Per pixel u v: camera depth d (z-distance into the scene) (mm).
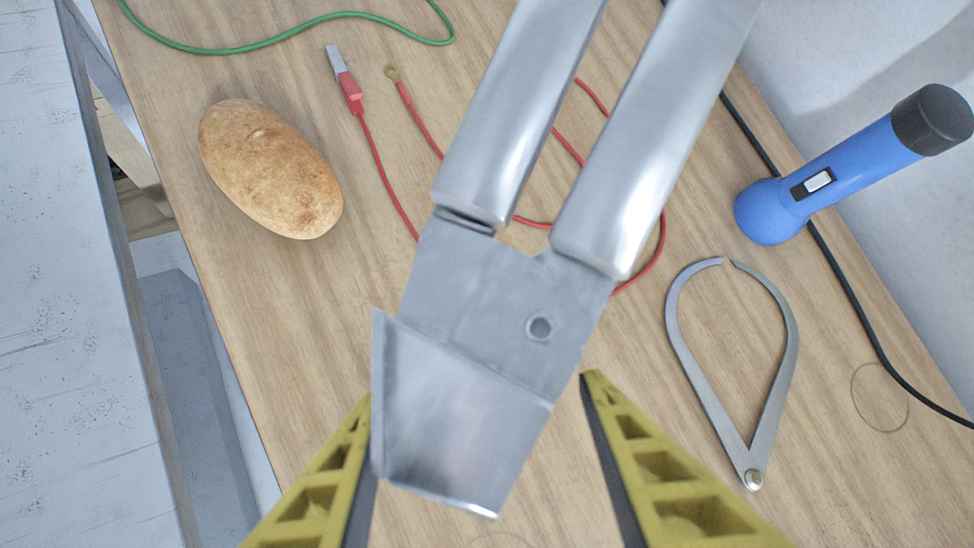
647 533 78
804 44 532
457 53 499
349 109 456
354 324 402
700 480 87
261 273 398
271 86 446
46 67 452
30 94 442
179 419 829
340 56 460
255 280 395
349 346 396
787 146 558
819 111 544
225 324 381
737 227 511
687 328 465
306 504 96
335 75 456
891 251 533
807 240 526
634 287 466
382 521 366
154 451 385
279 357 383
